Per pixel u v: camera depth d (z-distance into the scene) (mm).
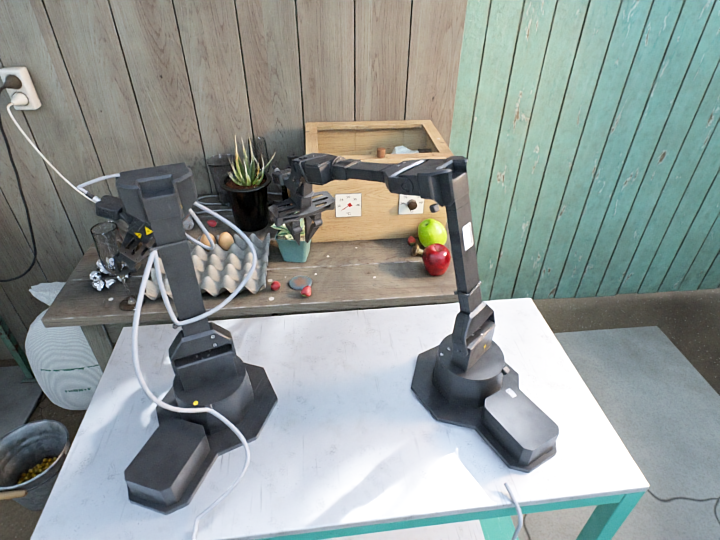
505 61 1586
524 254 2101
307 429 816
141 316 1093
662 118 1778
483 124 1712
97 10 1239
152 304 1114
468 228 741
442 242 1295
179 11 1262
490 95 1650
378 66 1404
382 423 829
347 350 971
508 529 1285
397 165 773
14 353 1757
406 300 1158
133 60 1320
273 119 1464
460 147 1755
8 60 1285
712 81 1713
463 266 749
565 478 751
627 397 1841
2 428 1665
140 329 1011
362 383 901
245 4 1270
